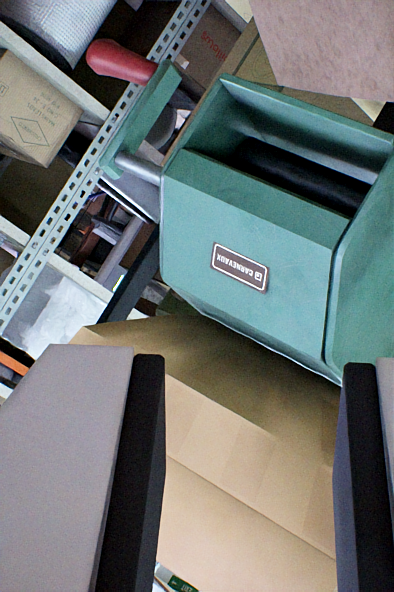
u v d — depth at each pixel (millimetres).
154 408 68
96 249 8485
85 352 72
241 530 943
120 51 1140
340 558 69
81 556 57
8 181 3861
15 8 3295
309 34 636
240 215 920
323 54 634
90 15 3364
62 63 3435
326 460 922
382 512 62
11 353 10364
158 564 3802
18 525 59
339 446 73
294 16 639
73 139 3675
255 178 927
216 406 982
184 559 982
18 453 63
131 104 3349
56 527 58
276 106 950
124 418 68
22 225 3927
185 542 975
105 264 5595
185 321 1059
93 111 3288
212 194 934
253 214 910
